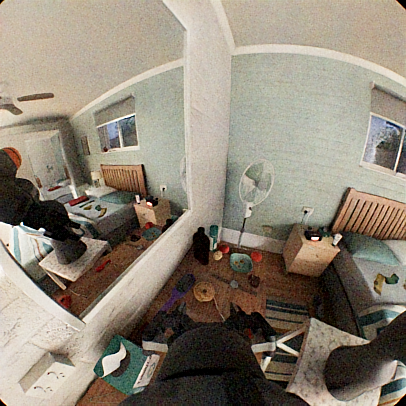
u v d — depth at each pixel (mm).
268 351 77
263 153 1198
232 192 1512
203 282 486
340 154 882
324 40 429
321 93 747
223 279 517
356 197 891
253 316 125
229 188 1506
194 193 671
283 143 1081
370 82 456
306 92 802
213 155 868
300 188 1178
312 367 212
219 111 837
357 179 876
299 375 204
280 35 553
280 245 1529
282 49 685
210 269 571
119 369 153
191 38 338
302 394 139
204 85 538
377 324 267
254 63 856
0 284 59
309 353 263
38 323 95
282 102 929
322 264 1014
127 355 186
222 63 715
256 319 117
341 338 261
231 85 1027
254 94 992
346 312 576
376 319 294
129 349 200
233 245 1784
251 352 58
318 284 1086
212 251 671
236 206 1568
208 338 64
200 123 582
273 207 1383
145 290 390
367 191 855
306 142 988
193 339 65
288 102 908
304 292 1042
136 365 170
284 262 1445
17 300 76
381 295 394
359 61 414
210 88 615
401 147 542
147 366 186
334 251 915
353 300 563
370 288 475
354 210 947
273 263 1449
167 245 494
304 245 1018
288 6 277
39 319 99
